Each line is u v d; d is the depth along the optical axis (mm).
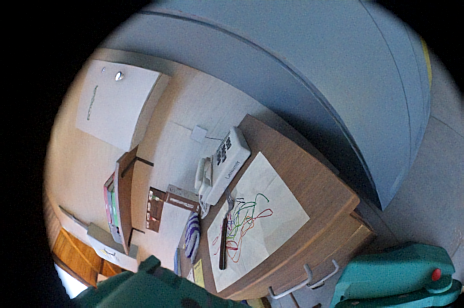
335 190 159
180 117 452
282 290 397
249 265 229
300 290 848
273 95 285
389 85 133
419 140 326
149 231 724
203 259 401
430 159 346
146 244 781
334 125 206
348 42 78
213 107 480
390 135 223
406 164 374
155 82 226
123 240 452
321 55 98
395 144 252
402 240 447
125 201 445
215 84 418
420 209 391
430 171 348
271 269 191
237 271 248
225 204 380
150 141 449
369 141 211
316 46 88
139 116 269
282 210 216
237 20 51
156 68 252
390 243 510
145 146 449
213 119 513
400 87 135
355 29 53
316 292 749
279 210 221
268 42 81
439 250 149
